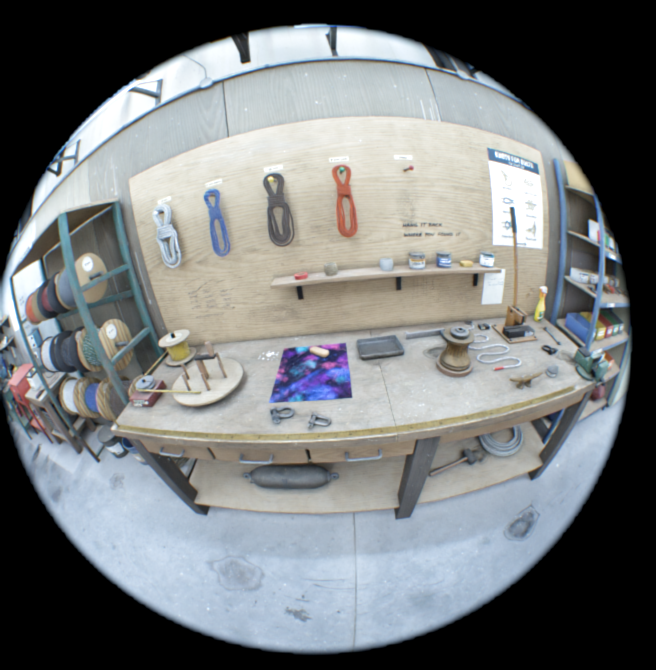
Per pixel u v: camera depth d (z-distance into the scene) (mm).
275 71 743
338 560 1047
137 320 1462
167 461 1128
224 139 934
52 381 1620
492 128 785
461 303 1290
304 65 722
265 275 1279
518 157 824
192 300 1360
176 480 1157
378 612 698
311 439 796
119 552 919
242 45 603
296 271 1263
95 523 1075
